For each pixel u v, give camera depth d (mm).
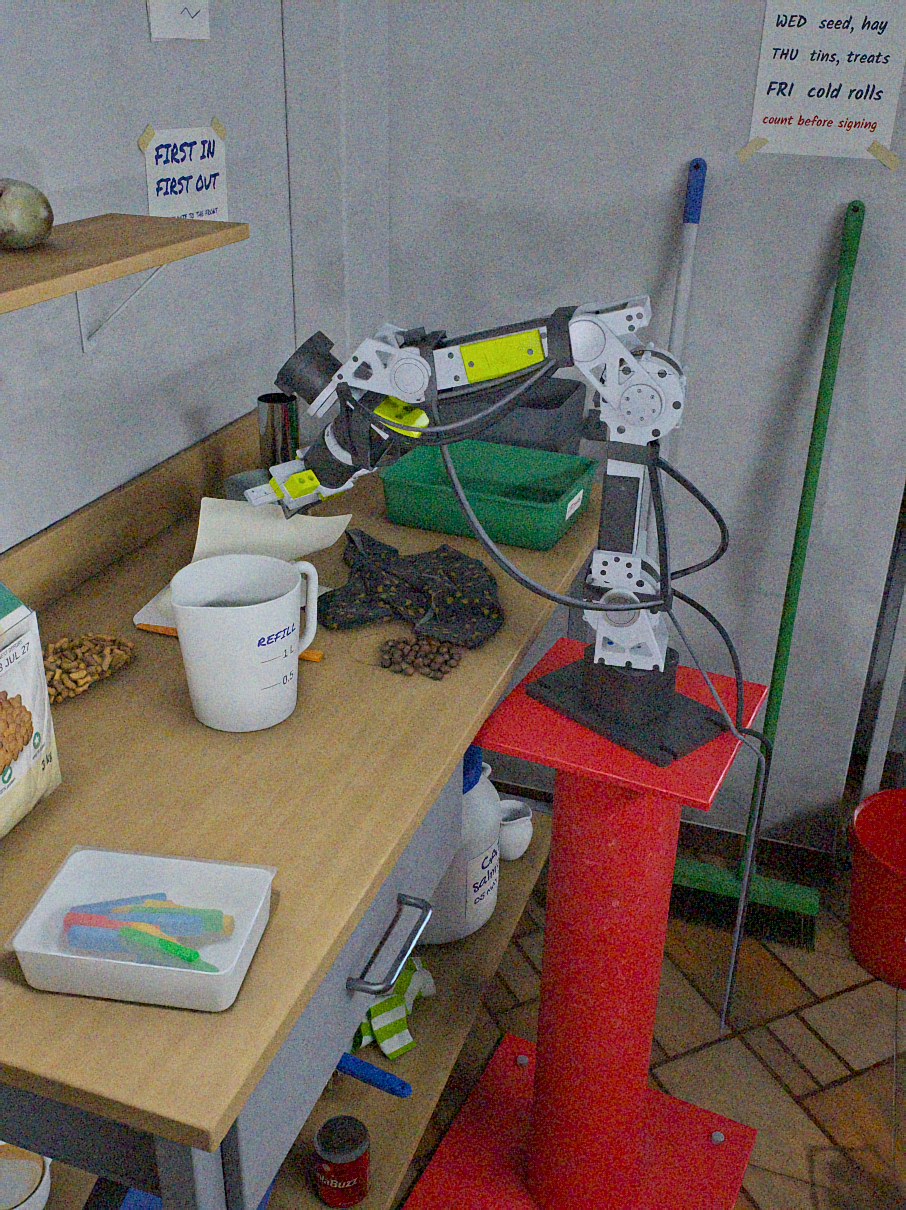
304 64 1847
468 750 1807
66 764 1166
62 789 1128
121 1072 827
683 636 1319
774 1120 1836
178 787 1134
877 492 2010
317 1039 994
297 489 1292
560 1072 1543
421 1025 1689
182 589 1226
